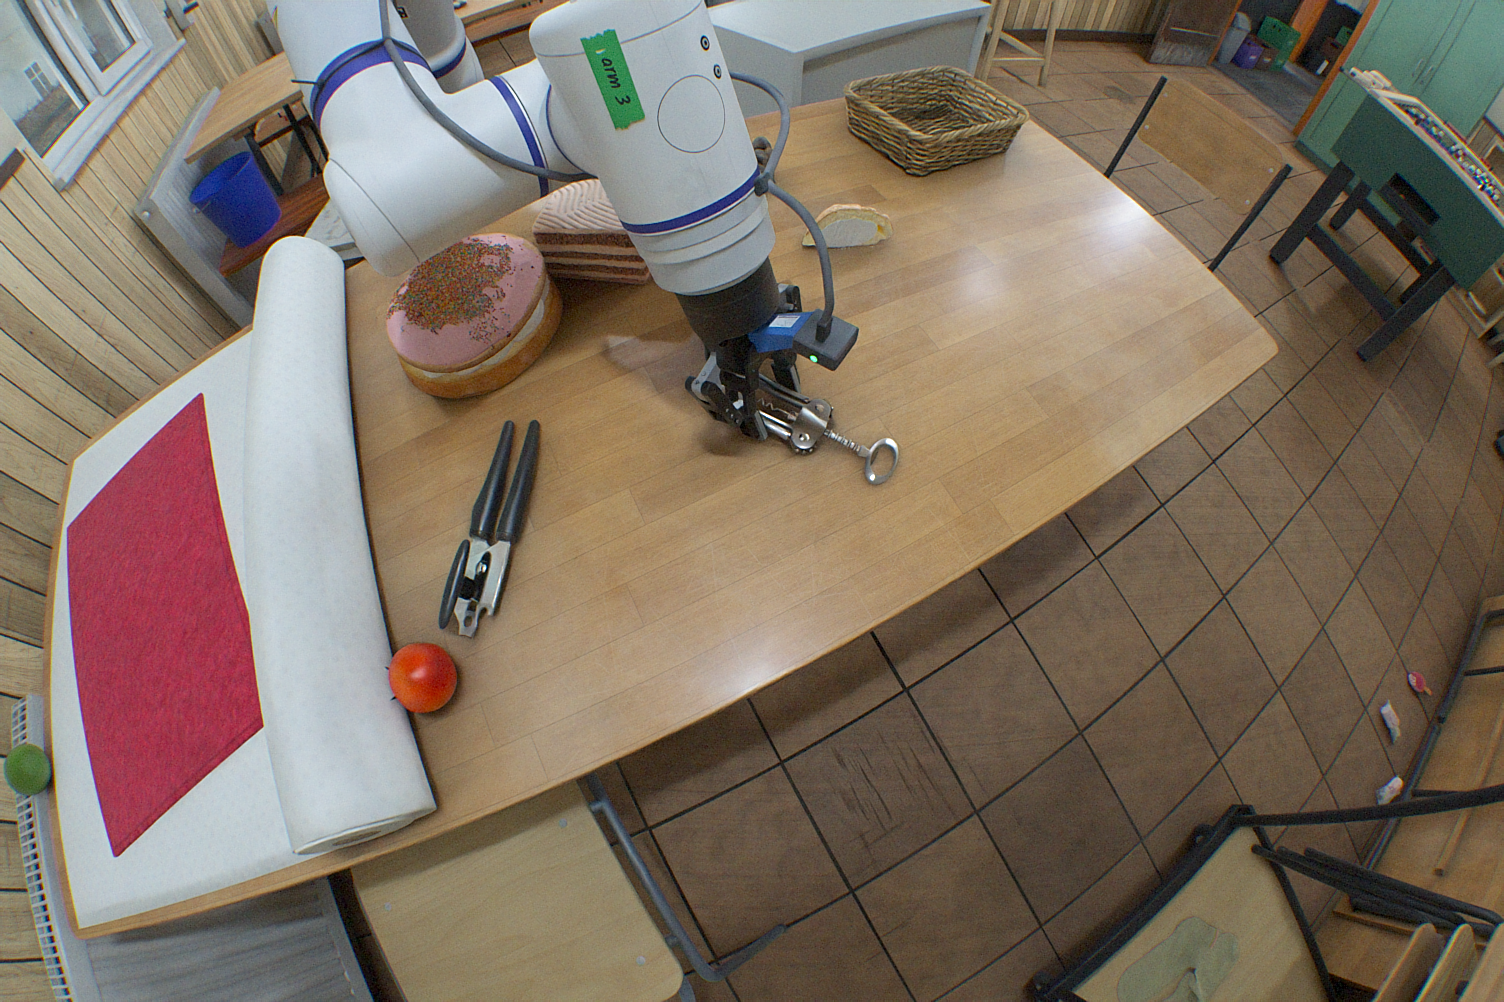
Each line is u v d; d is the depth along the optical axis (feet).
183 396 1.872
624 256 1.849
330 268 1.907
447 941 1.752
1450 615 3.389
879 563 1.490
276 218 3.936
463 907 1.823
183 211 3.504
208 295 4.151
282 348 1.519
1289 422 4.520
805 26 2.993
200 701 1.288
